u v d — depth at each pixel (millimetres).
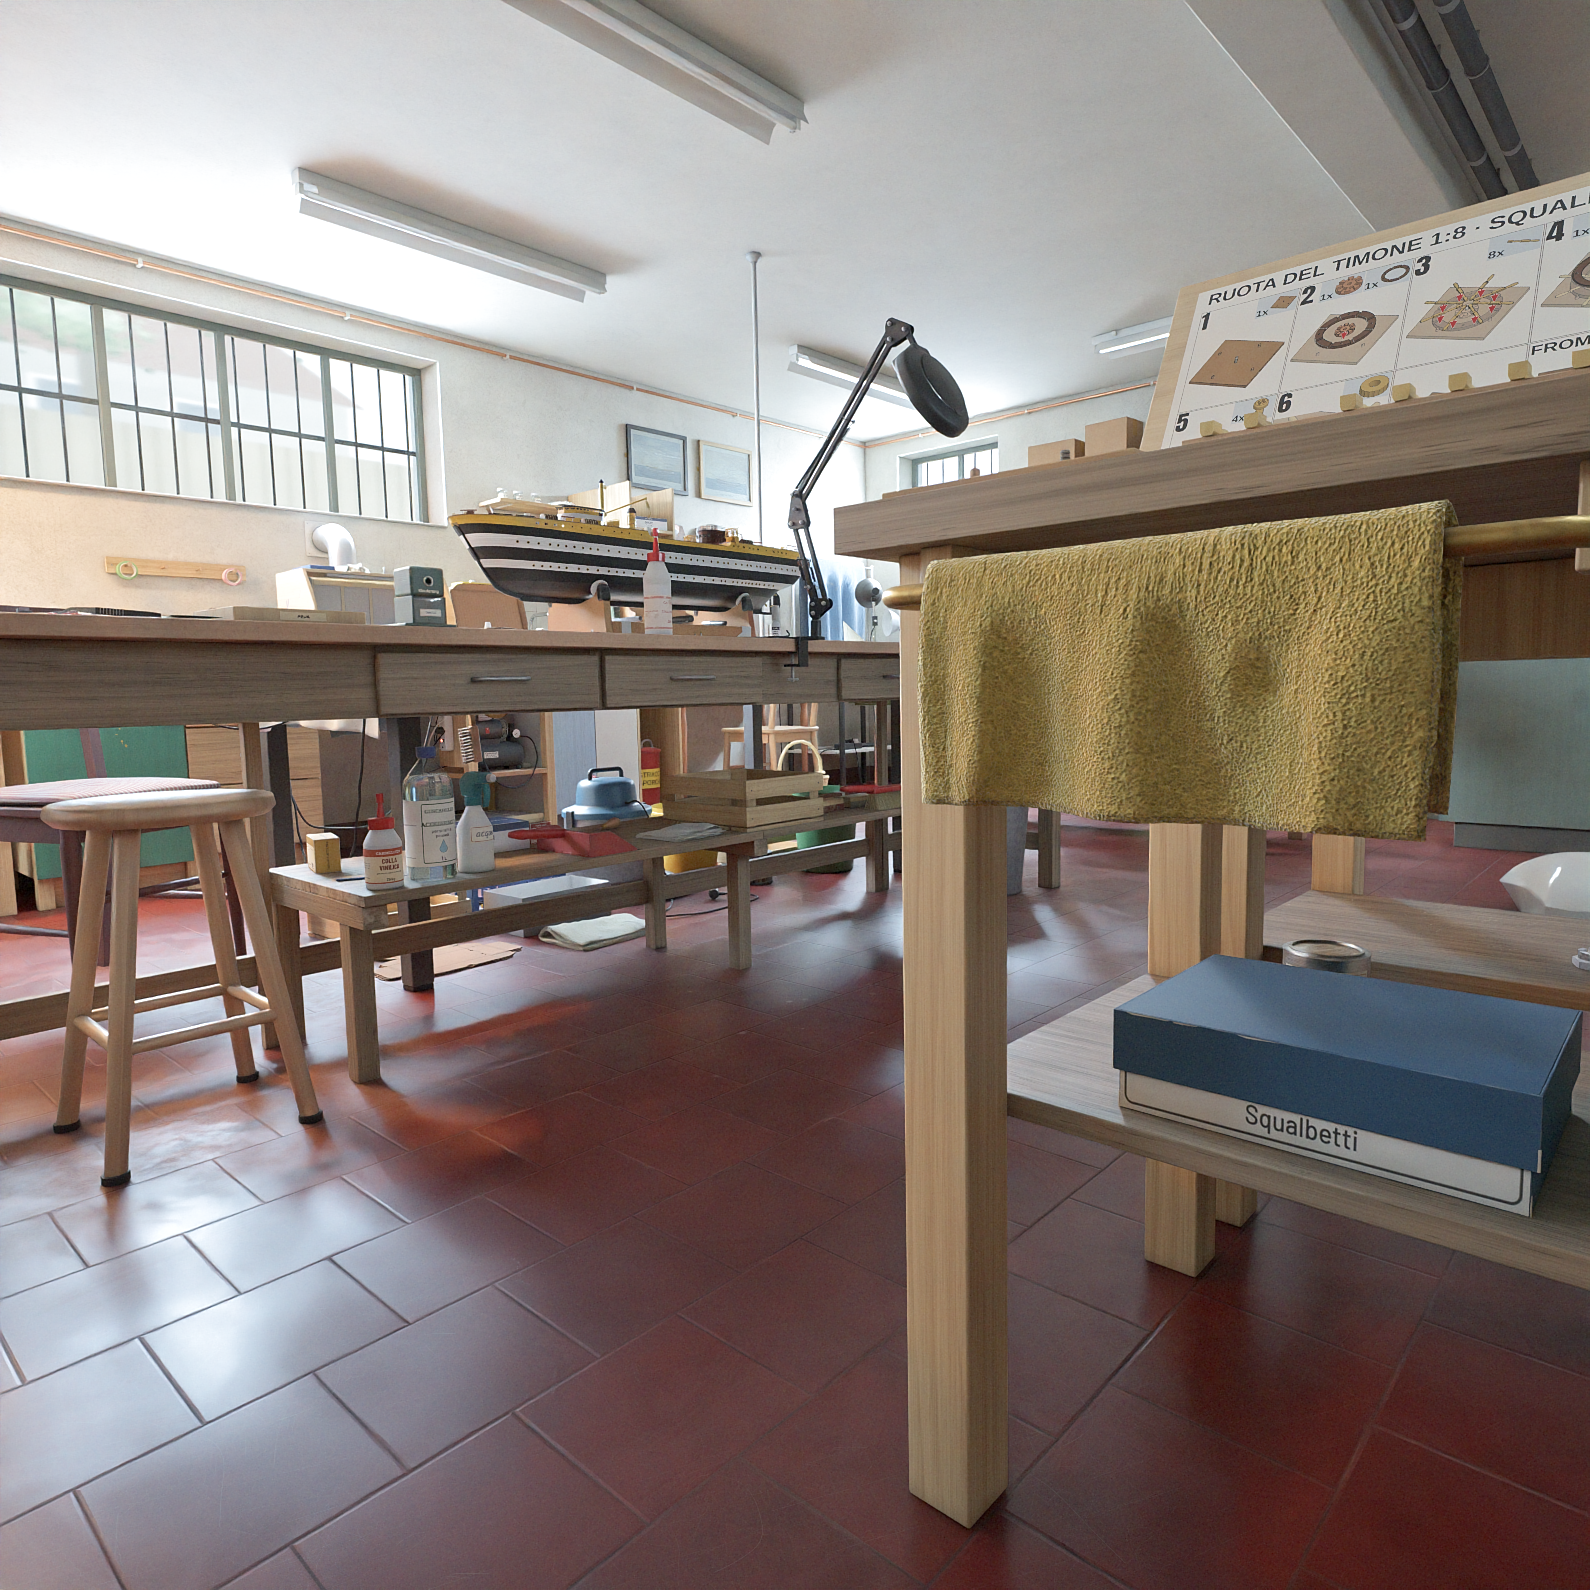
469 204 3625
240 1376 1015
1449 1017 746
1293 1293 1115
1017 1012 2095
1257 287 1075
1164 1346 1031
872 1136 1529
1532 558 889
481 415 5055
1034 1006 2132
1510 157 3222
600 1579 773
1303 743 499
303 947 2032
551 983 2378
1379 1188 655
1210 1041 734
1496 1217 617
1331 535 489
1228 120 3186
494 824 2135
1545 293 879
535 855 2096
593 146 3259
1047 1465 877
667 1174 1422
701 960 2554
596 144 3248
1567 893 2640
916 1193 817
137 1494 866
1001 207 3733
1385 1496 836
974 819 765
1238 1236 1232
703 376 5655
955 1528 813
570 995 2280
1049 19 2685
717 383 5788
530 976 2441
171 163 3308
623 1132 1561
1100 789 564
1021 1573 771
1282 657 508
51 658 1341
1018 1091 824
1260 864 1238
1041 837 3369
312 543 4468
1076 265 4264
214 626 1422
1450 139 3327
